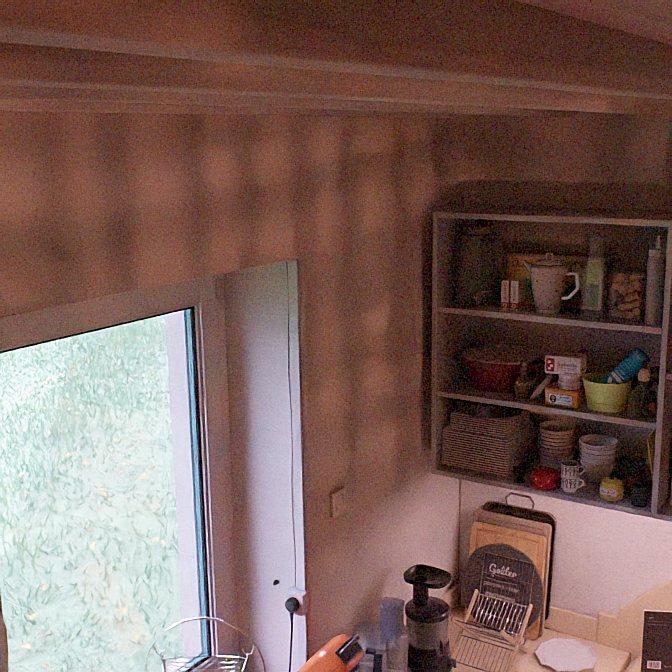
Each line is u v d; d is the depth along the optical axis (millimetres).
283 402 2759
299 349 2679
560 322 2959
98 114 1948
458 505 3704
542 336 3381
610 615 3417
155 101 1523
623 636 3398
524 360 3094
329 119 2665
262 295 2726
